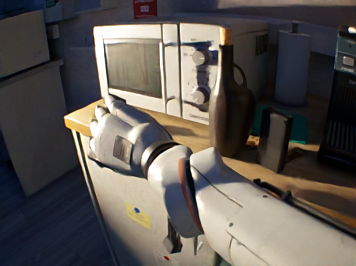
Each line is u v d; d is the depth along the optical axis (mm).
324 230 142
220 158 267
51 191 1817
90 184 923
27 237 1398
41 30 1508
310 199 413
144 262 967
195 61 567
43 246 1350
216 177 236
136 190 745
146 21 679
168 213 242
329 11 702
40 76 1604
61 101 1818
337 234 135
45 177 1854
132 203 793
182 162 265
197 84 613
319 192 426
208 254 686
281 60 719
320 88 857
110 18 1303
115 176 781
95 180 877
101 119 415
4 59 1347
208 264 710
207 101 618
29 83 1546
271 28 825
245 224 179
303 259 132
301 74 705
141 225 827
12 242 1343
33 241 1375
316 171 482
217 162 243
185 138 622
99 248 1372
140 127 365
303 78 714
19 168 1634
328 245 130
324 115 717
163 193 247
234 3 903
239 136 507
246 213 188
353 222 362
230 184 226
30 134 1659
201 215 215
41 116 1703
